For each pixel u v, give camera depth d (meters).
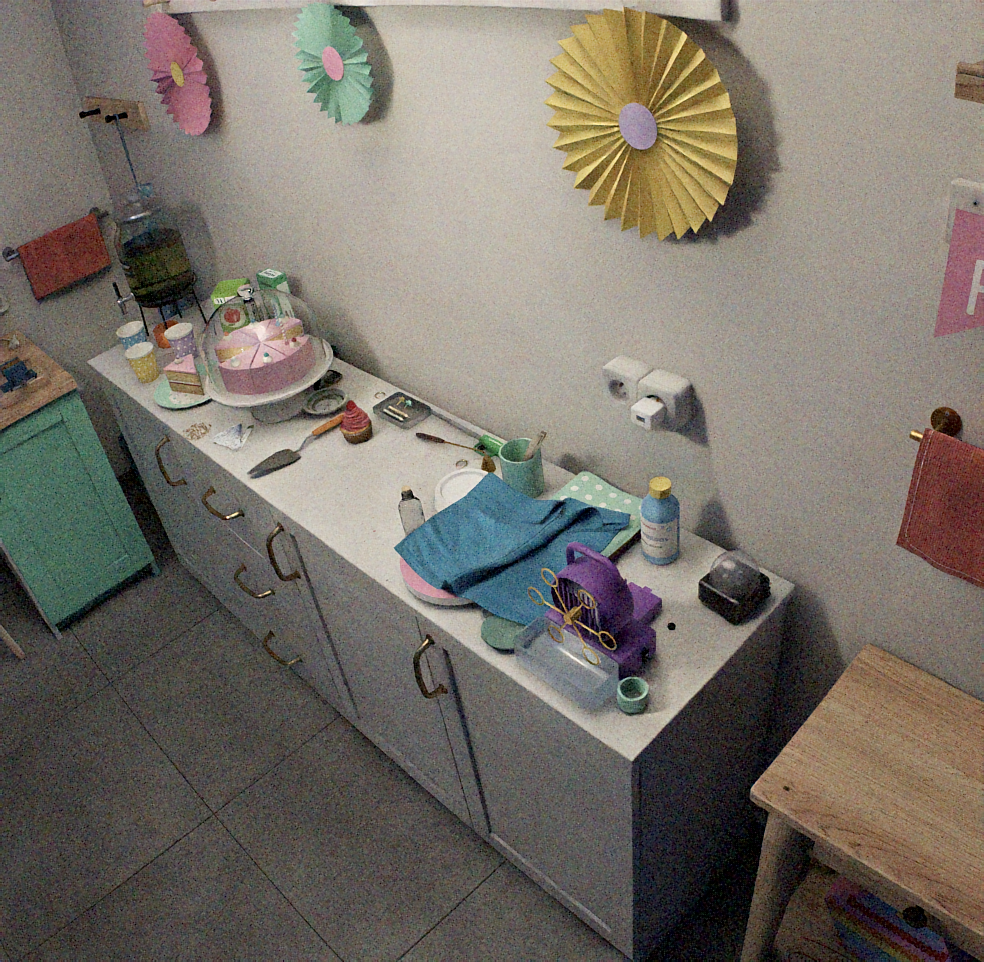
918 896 0.929
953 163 0.818
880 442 1.072
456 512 1.483
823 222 0.972
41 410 2.232
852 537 1.187
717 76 0.916
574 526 1.419
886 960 1.317
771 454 1.224
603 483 1.496
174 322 2.196
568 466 1.603
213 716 2.251
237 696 2.297
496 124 1.277
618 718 1.154
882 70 0.820
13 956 1.729
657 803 1.265
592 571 1.151
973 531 0.959
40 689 2.386
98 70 2.243
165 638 2.499
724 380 1.218
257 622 2.269
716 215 1.080
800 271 1.032
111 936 1.766
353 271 1.798
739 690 1.327
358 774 2.063
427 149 1.422
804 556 1.276
